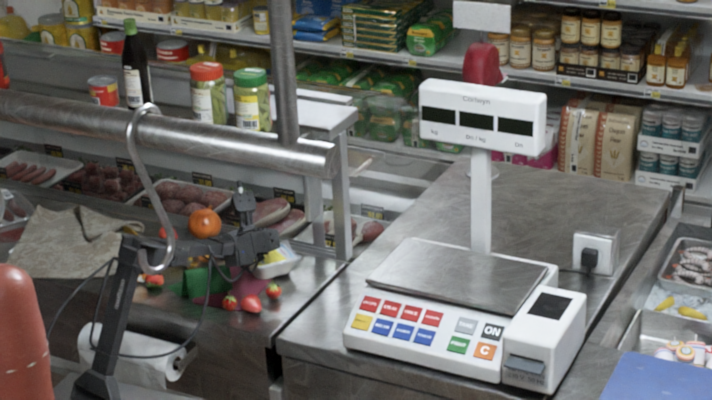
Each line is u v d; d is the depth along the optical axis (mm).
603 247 2579
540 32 4735
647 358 2305
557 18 4880
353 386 2395
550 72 4771
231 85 2776
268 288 2569
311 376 2437
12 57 3038
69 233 2889
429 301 2372
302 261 2730
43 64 2979
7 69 2811
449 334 2305
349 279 2647
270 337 2449
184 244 2246
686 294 2727
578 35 4661
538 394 2230
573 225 2841
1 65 2784
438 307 2351
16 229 2930
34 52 3042
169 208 3329
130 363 2556
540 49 4733
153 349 2537
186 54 5580
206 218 2796
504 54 4833
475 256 2487
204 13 5451
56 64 2975
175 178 3538
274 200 3316
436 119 2420
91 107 784
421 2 5194
